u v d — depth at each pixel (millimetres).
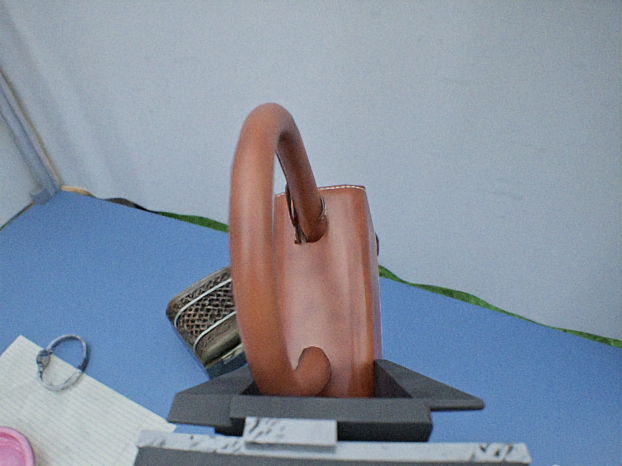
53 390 468
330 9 331
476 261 467
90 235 681
